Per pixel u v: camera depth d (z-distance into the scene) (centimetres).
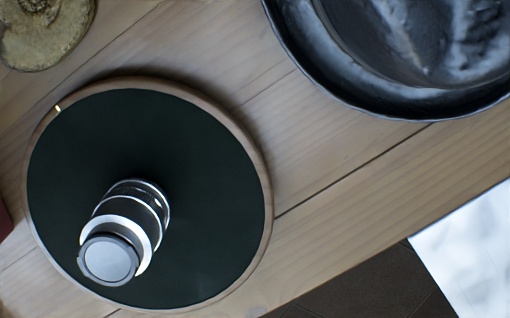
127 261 32.1
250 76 39.0
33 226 41.9
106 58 39.1
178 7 37.4
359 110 37.2
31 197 40.9
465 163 40.5
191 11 37.5
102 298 44.1
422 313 139.1
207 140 38.2
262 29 37.7
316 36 37.4
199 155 38.6
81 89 37.5
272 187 40.0
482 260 54.4
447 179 41.1
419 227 42.8
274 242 44.1
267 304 46.5
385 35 26.5
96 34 38.4
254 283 45.7
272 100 39.6
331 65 37.9
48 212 41.2
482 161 40.4
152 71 39.3
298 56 36.7
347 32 31.9
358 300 138.5
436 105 38.1
